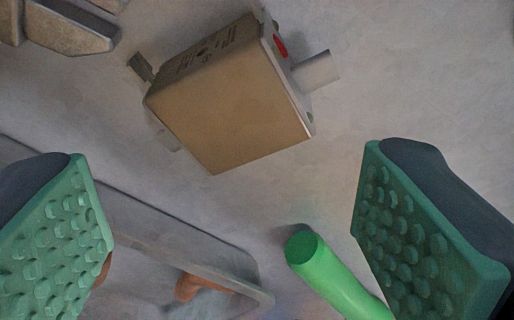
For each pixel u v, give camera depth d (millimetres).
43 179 52
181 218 208
